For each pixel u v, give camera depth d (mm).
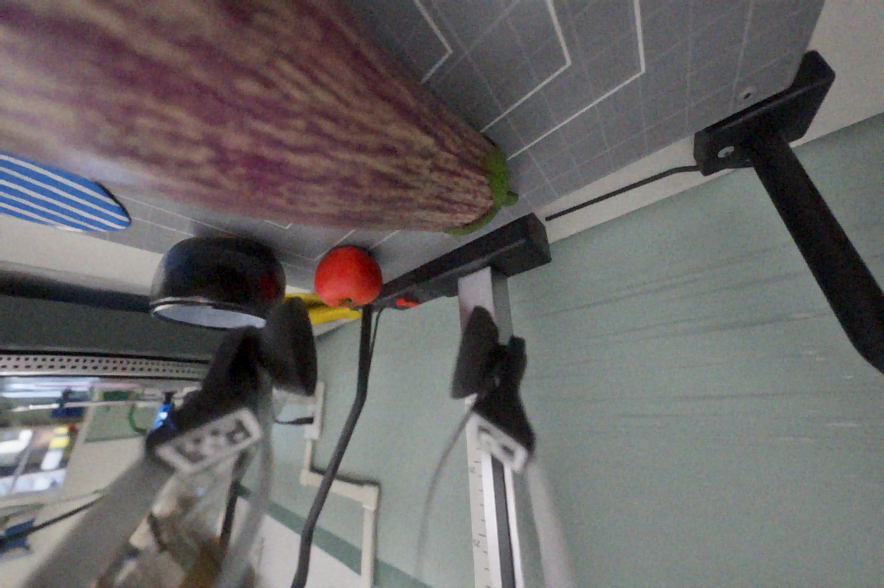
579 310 282
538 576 190
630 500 221
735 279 211
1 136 59
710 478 195
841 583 153
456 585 300
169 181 72
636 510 217
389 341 484
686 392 214
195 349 397
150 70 53
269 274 224
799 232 138
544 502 65
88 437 2696
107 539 56
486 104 137
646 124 153
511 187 194
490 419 72
